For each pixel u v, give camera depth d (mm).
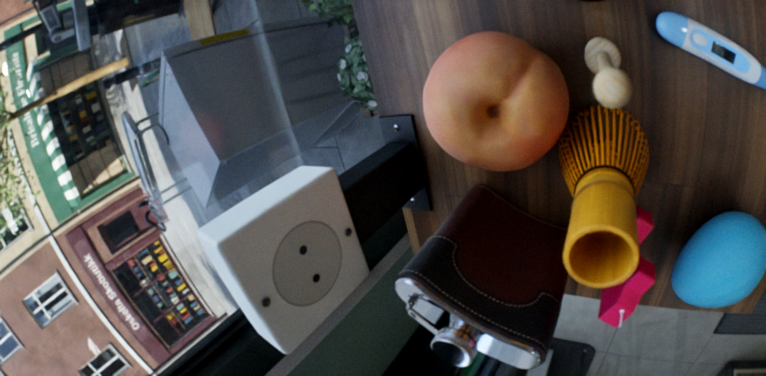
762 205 100
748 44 77
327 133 1487
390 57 231
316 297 174
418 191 268
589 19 139
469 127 139
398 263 414
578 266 104
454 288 161
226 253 128
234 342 258
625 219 88
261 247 144
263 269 145
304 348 300
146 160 1687
